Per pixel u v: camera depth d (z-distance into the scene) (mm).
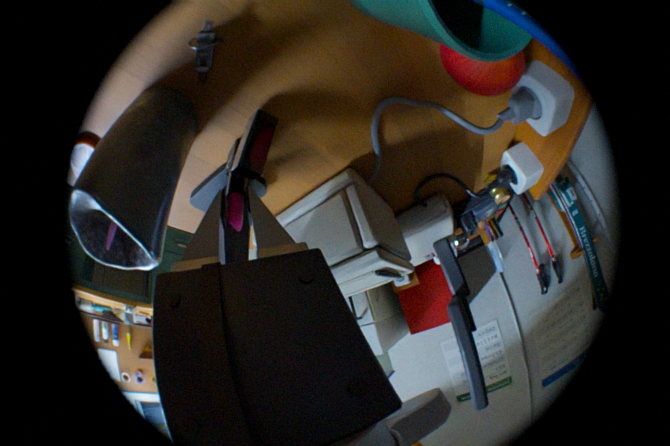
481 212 387
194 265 79
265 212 123
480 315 831
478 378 201
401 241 271
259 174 142
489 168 312
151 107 74
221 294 60
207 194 189
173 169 93
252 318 58
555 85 79
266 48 99
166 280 56
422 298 824
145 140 68
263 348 51
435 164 268
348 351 56
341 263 192
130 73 59
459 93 163
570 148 121
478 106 181
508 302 755
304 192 255
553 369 433
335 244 200
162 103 82
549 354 495
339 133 188
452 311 268
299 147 191
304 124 169
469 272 941
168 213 91
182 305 52
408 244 386
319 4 78
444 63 106
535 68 92
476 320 834
